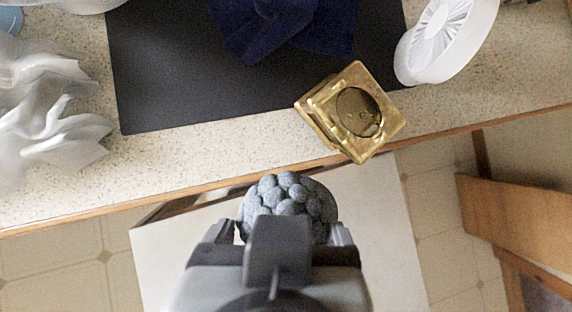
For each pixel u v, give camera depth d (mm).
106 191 371
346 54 460
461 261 1504
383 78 485
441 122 510
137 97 388
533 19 586
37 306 1041
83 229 1095
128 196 377
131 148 383
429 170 1500
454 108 519
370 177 640
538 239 1160
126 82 386
